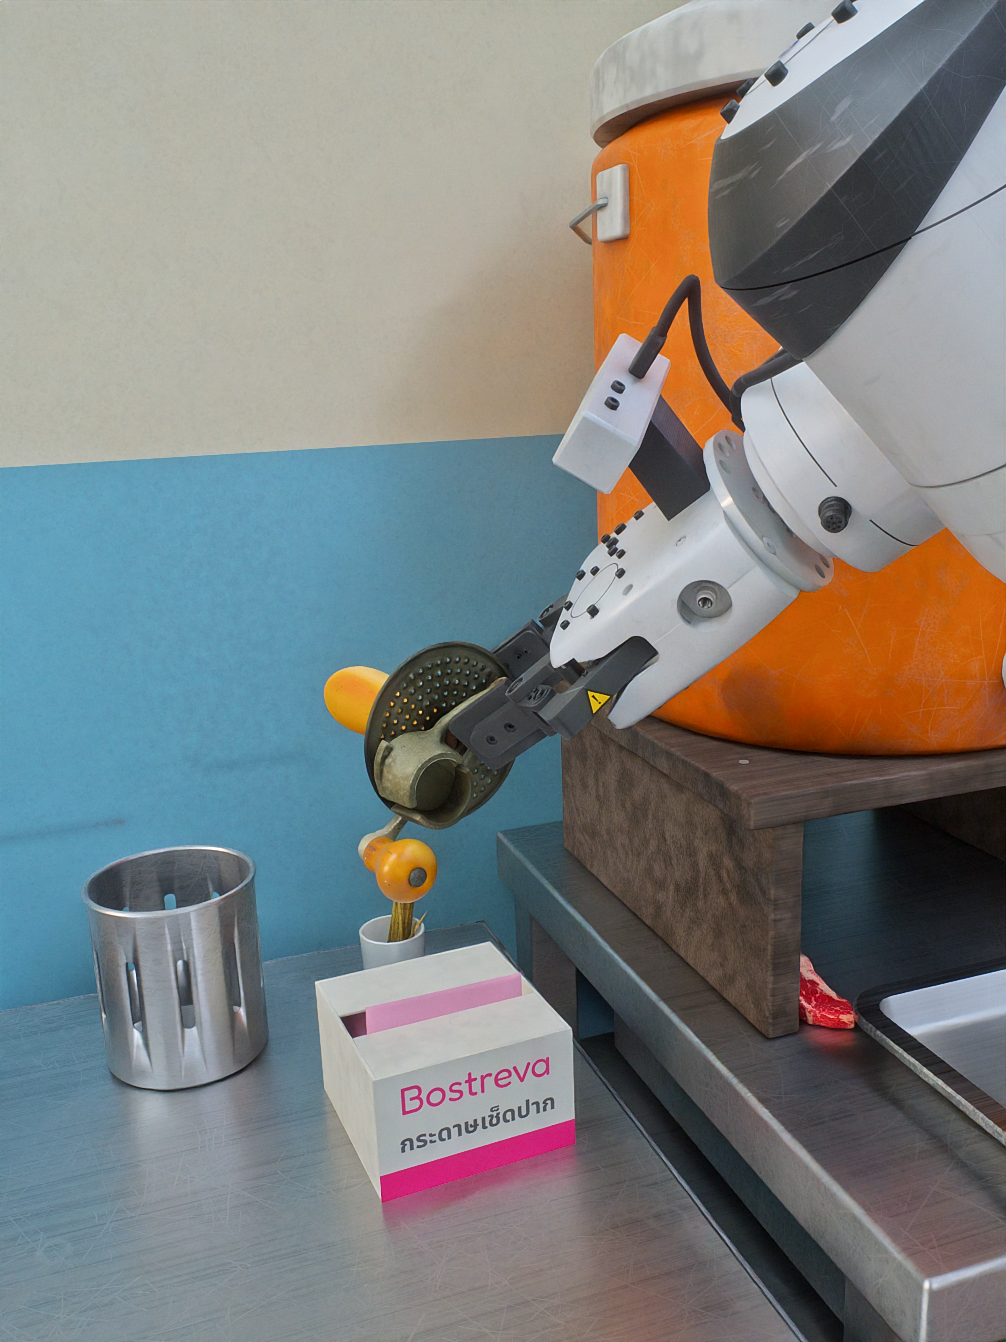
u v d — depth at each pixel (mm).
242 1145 669
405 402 854
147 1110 705
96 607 817
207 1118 695
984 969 655
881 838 900
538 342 875
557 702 492
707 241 607
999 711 631
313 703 881
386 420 852
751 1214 771
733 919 661
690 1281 558
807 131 294
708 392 625
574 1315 540
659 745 690
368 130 806
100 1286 569
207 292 795
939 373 312
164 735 851
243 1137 676
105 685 830
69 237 762
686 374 633
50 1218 617
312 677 876
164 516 818
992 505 333
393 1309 548
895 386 322
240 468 827
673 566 462
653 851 751
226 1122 690
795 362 416
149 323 788
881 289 304
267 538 844
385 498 864
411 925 828
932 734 633
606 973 754
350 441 847
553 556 916
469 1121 629
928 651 613
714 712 673
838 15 300
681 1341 524
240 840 886
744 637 470
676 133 609
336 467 848
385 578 877
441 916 953
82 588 811
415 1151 620
